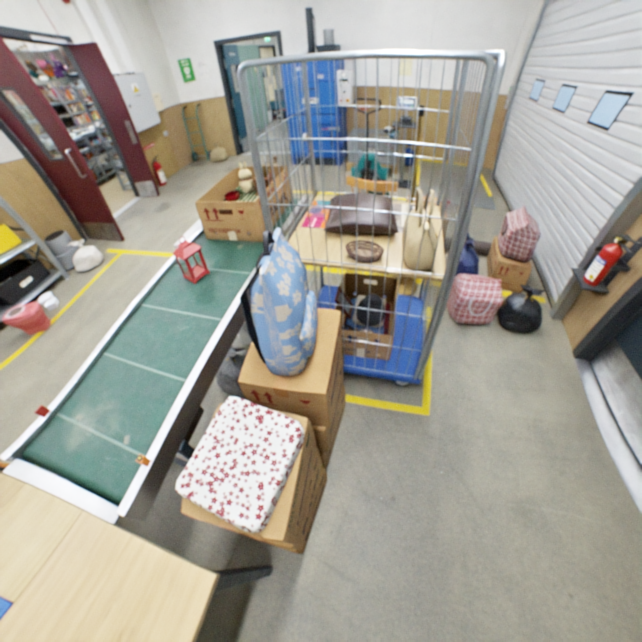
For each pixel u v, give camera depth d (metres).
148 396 0.962
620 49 1.704
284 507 0.718
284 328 0.844
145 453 0.815
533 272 2.607
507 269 2.317
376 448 1.634
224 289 1.335
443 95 3.968
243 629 1.058
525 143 2.959
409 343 1.904
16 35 2.699
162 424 0.887
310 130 1.492
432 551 1.218
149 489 0.763
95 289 2.876
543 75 2.589
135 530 1.329
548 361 1.910
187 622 0.536
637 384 1.443
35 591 0.590
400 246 1.361
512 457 1.490
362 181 2.142
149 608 0.554
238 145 5.483
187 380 0.981
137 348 1.120
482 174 4.359
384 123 4.556
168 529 1.337
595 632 1.009
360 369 1.796
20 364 2.185
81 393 0.971
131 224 3.901
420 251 1.151
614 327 1.607
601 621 1.026
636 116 1.500
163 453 0.828
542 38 2.711
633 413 1.441
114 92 3.334
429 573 1.154
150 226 3.765
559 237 2.207
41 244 2.735
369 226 1.371
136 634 0.531
